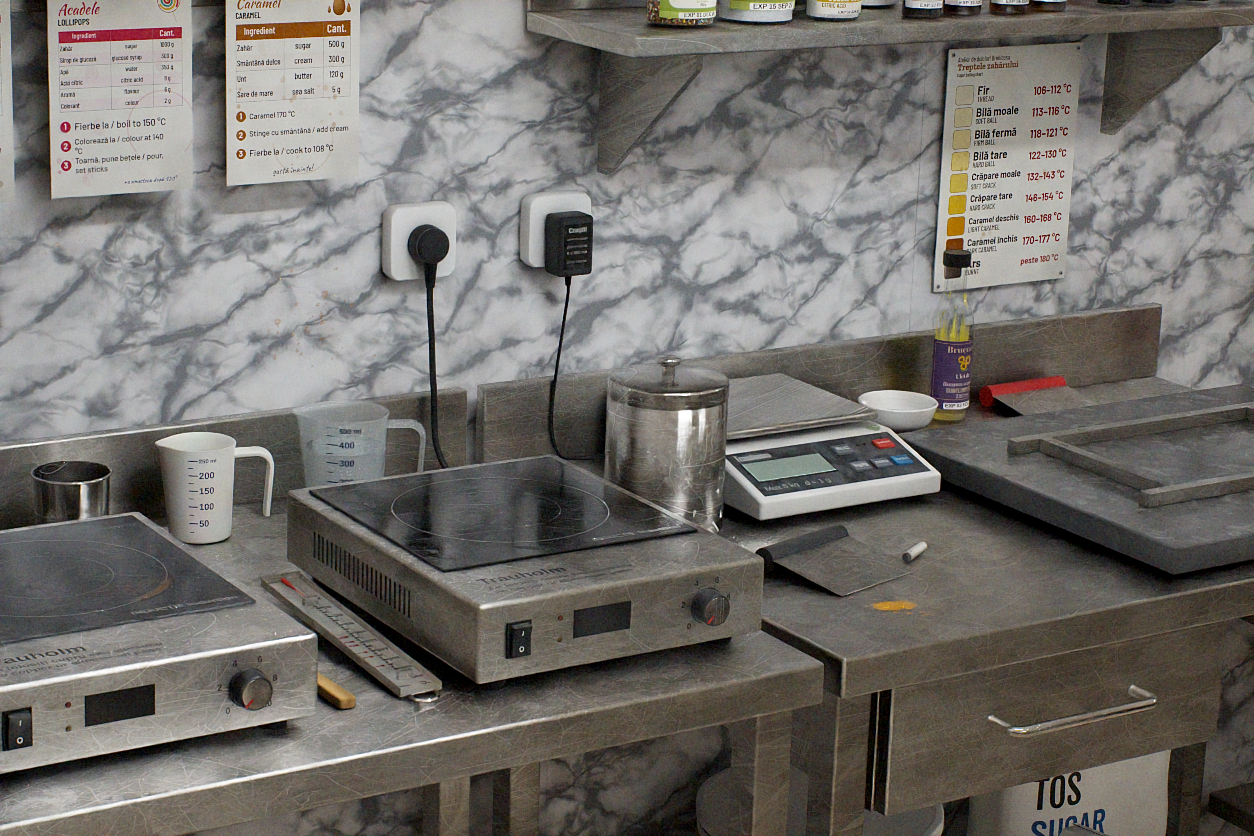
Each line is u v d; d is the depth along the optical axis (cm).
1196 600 273.2
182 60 272.5
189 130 274.7
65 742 217.2
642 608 244.7
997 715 263.8
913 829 317.1
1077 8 316.8
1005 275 342.5
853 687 251.6
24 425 278.3
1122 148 349.4
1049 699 267.1
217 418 285.9
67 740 217.2
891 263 333.7
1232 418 321.9
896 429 321.0
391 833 314.4
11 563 240.8
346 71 282.5
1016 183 339.9
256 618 230.2
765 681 245.8
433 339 295.8
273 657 225.5
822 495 290.5
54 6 264.2
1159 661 274.1
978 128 334.5
